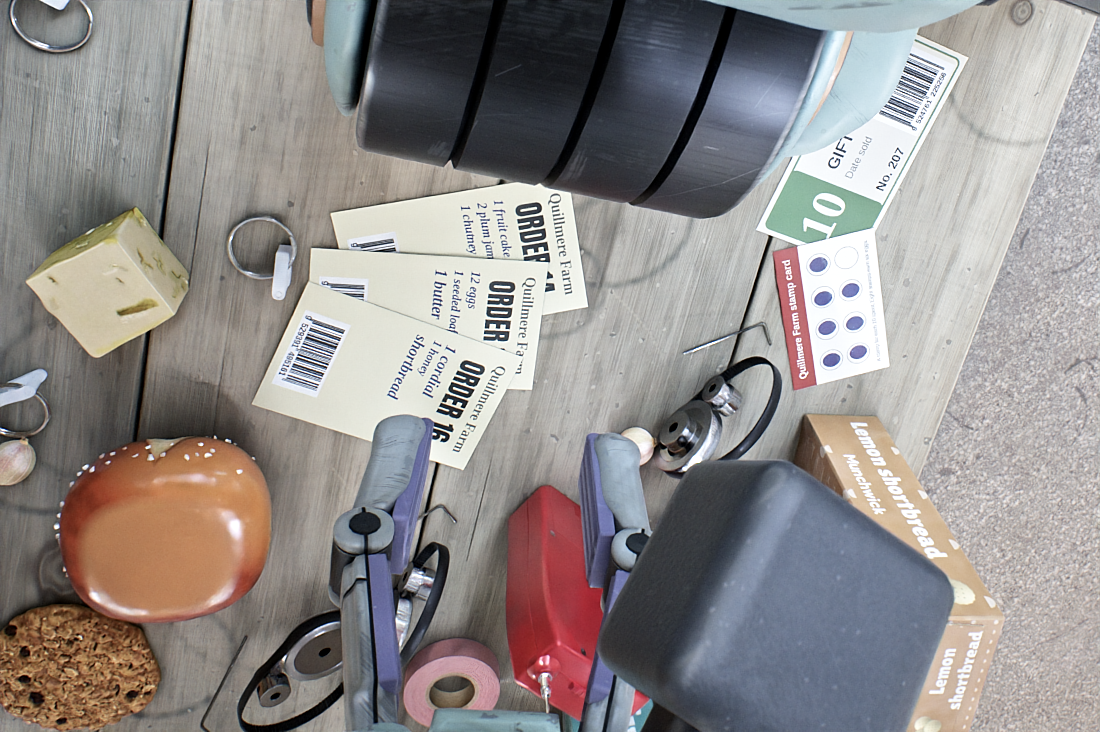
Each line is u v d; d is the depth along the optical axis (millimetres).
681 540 101
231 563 477
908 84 510
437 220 492
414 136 148
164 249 470
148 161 460
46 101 444
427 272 498
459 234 496
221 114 459
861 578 94
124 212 466
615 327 528
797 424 567
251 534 478
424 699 570
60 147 451
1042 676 1990
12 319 473
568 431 544
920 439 585
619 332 529
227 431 510
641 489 231
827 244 532
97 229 462
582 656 453
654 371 541
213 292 485
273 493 526
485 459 541
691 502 105
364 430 522
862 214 530
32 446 495
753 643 88
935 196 534
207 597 480
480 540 557
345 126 470
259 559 487
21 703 530
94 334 449
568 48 137
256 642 554
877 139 517
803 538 93
